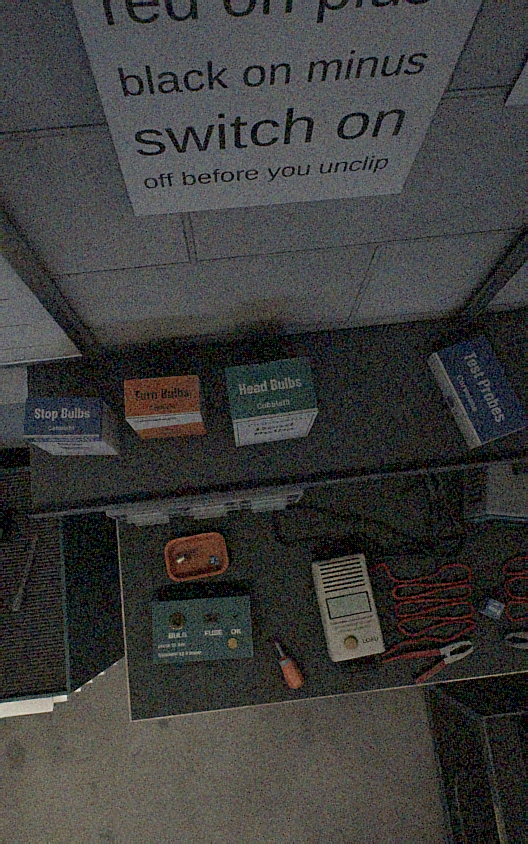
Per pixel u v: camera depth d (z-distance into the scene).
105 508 0.772
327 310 0.772
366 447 0.801
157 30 0.344
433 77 0.403
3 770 1.966
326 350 0.831
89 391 0.815
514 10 0.364
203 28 0.347
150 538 1.264
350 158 0.475
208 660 1.212
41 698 1.159
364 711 2.013
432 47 0.379
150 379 0.704
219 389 0.817
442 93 0.418
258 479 0.791
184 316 0.739
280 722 2.004
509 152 0.498
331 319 0.803
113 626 1.512
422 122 0.445
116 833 1.929
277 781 1.965
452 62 0.393
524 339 0.836
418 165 0.501
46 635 1.154
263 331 0.816
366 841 1.929
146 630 1.224
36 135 0.418
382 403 0.815
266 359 0.827
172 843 1.924
